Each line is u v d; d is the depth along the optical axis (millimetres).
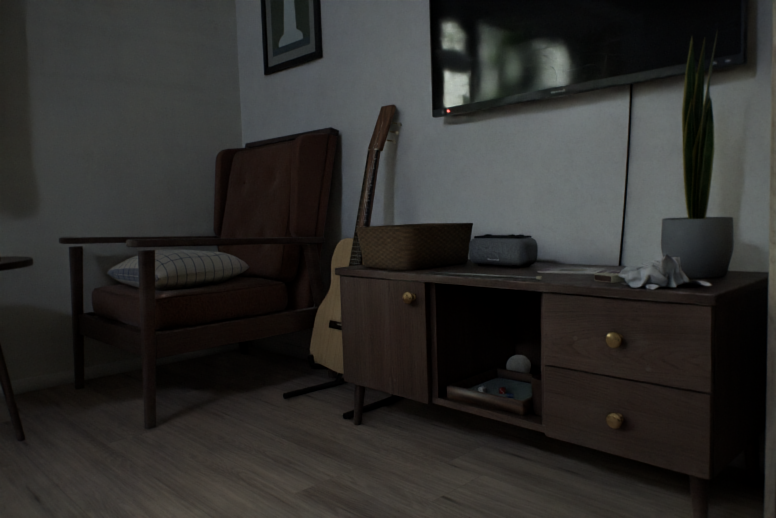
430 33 2072
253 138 3023
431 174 2213
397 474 1578
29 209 2445
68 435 1943
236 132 3072
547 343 1402
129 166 2712
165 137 2821
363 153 2461
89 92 2586
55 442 1885
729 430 1237
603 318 1299
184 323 2127
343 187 2566
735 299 1234
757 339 1347
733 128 1500
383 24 2324
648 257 1676
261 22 2895
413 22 2215
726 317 1200
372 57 2381
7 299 2403
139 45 2724
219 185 2823
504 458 1655
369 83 2404
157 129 2793
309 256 2402
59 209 2522
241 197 2698
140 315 1974
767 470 1224
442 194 2183
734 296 1198
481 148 2046
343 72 2508
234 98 3057
